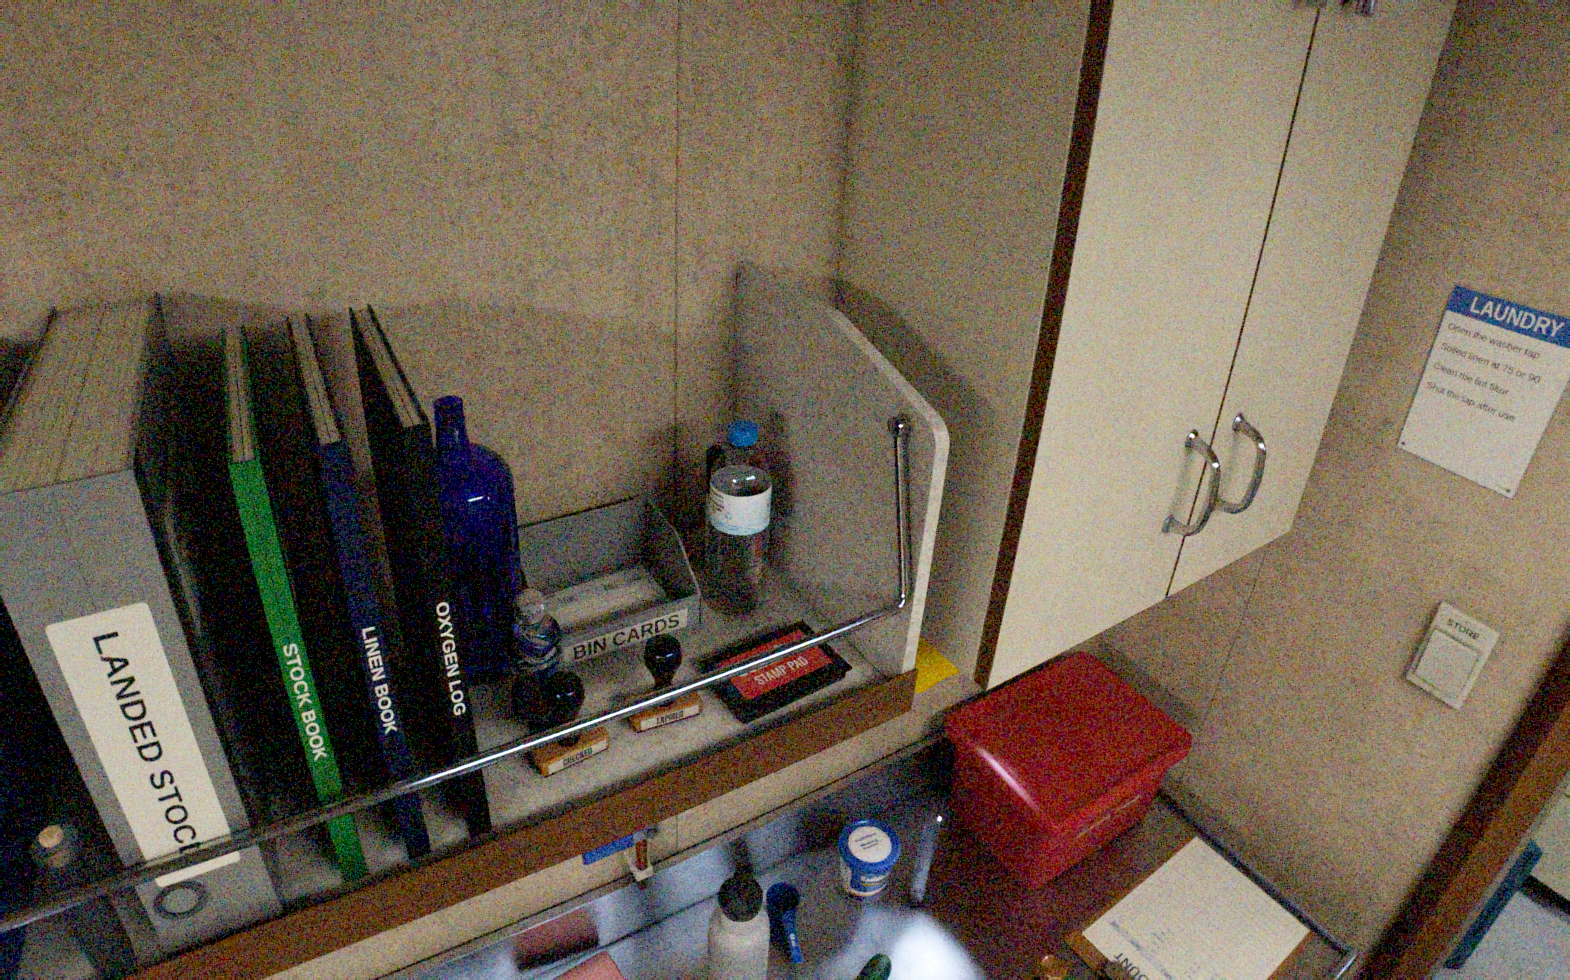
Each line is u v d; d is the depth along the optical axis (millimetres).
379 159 651
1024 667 874
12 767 542
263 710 689
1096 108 613
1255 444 901
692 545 940
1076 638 910
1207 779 1430
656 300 831
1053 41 630
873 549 753
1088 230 660
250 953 505
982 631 840
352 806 505
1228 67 676
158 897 470
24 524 364
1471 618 1014
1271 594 1271
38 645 386
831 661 769
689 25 737
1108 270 693
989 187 720
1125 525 870
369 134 639
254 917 513
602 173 752
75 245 562
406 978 982
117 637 405
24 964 488
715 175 810
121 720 421
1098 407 760
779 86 806
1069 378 721
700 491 951
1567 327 881
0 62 503
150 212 579
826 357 759
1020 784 1215
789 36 790
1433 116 956
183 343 625
